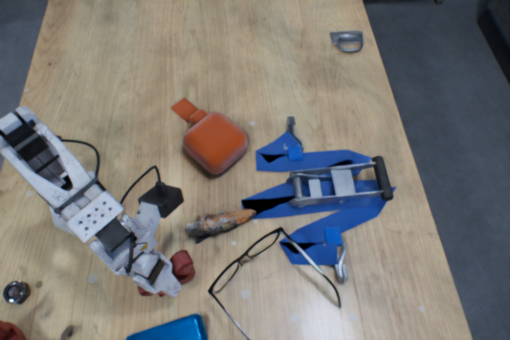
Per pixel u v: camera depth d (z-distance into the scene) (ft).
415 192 2.249
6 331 1.706
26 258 2.035
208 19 2.954
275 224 2.143
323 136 2.435
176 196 1.743
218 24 2.928
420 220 2.164
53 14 2.964
